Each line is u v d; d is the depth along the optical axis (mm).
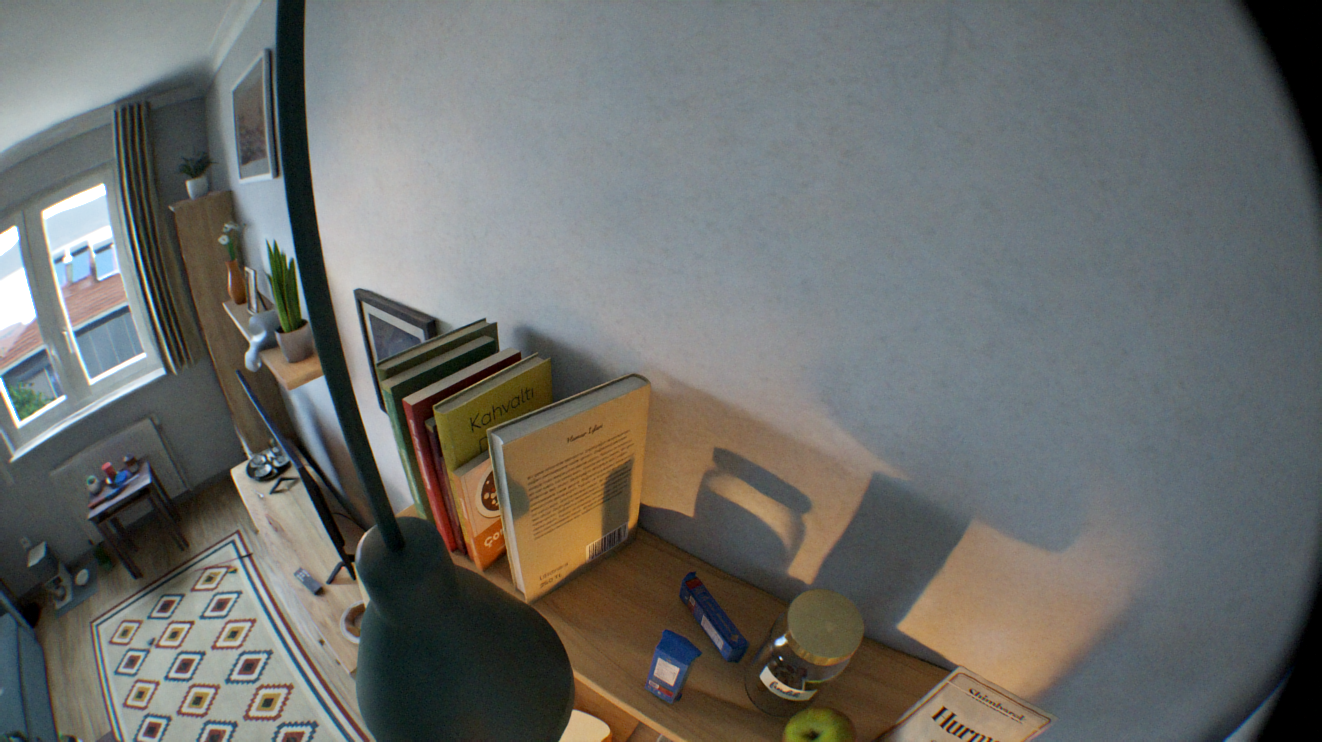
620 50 357
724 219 374
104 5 359
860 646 430
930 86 226
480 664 217
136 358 1867
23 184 816
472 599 231
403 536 207
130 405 1833
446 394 471
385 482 1323
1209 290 117
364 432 168
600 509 502
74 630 1116
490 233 564
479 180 537
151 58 893
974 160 230
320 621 1316
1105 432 217
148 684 1131
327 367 147
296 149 109
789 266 356
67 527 1437
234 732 1141
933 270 282
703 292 417
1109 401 210
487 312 632
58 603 1170
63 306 1332
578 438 428
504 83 450
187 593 1676
